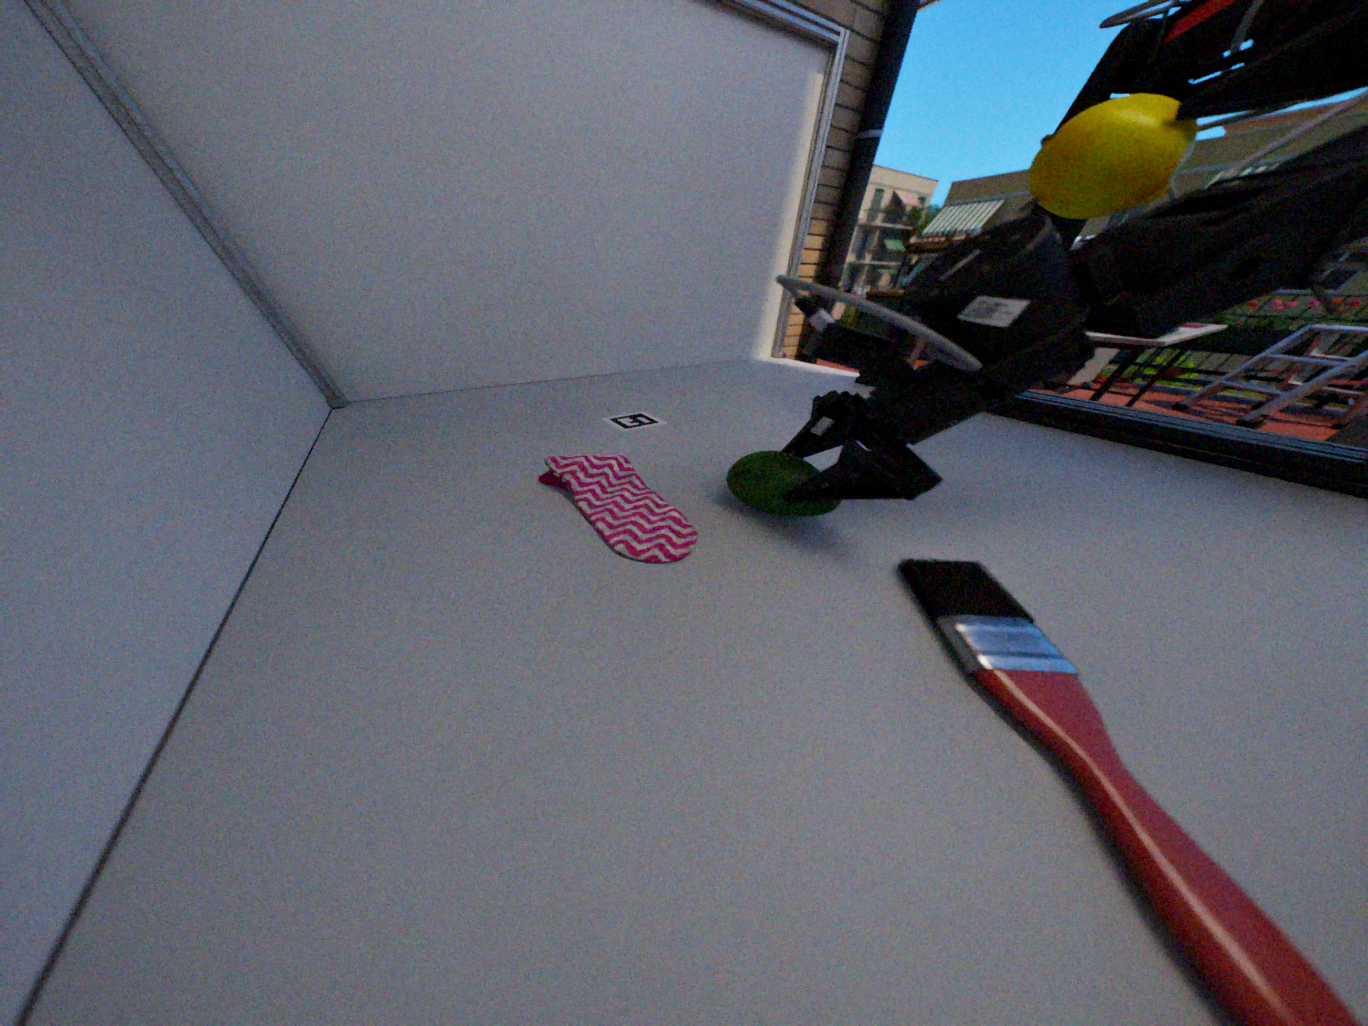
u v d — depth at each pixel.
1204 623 0.227
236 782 0.151
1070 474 0.404
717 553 0.282
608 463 0.370
